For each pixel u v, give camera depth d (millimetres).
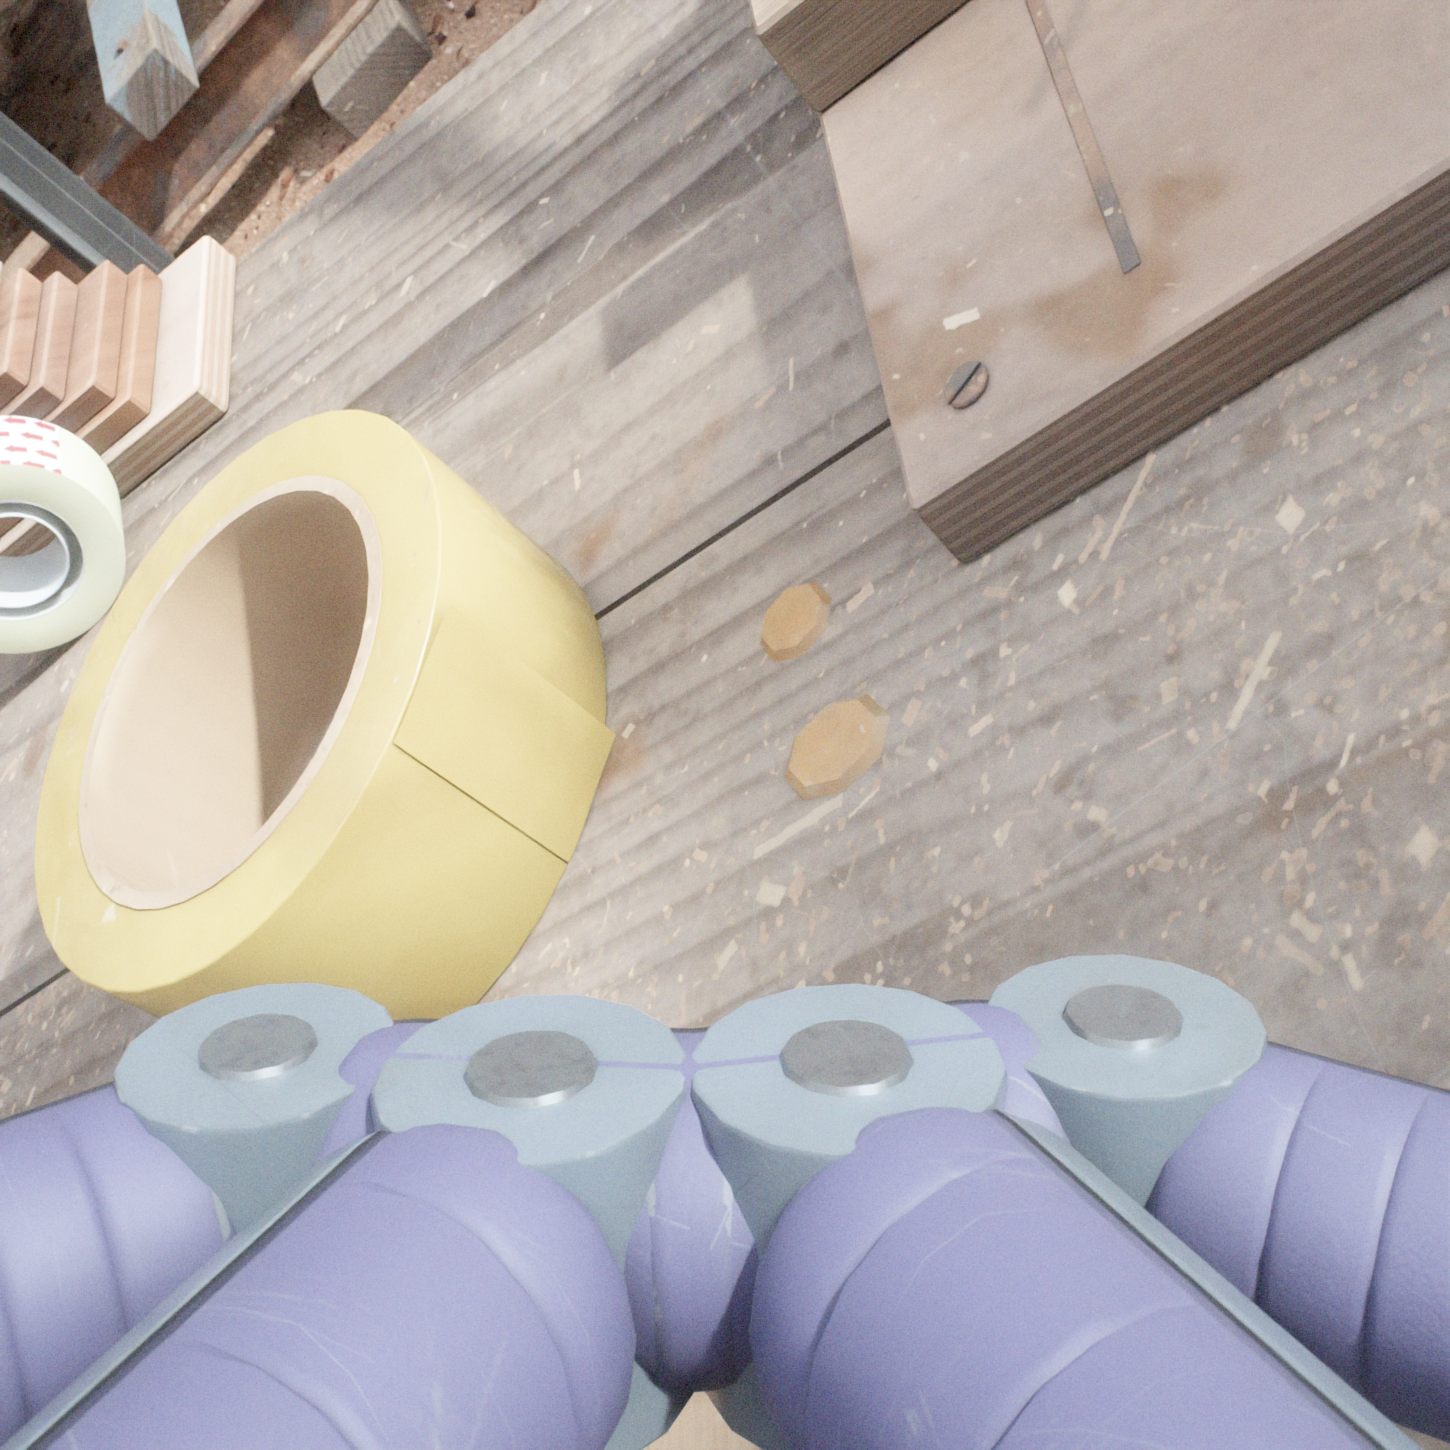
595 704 346
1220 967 251
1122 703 279
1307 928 246
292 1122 118
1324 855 249
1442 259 274
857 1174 109
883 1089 117
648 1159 114
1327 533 269
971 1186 105
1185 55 301
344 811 305
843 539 330
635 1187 114
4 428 460
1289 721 260
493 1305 102
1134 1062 121
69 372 495
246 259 523
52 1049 416
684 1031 126
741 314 375
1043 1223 102
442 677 312
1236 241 278
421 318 451
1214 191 285
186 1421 89
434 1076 120
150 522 493
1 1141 117
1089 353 287
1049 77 320
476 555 329
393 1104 117
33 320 500
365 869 309
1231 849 257
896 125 340
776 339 365
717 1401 122
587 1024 126
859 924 292
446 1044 124
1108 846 270
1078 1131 119
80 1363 113
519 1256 106
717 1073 119
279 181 2384
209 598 376
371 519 336
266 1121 117
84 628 487
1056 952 268
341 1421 93
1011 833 281
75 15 3187
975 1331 96
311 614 388
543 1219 108
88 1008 414
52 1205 114
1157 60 305
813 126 386
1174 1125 117
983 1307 97
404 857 313
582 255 419
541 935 335
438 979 329
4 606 475
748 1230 115
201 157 2335
